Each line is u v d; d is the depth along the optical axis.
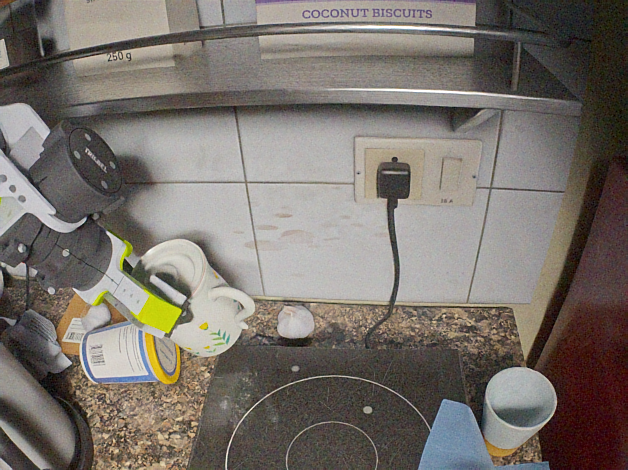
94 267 0.345
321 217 0.596
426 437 0.427
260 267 0.662
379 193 0.523
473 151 0.503
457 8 0.317
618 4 0.373
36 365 0.576
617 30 0.393
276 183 0.572
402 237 0.599
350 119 0.508
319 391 0.482
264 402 0.474
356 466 0.408
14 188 0.254
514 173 0.521
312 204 0.585
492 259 0.603
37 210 0.267
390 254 0.619
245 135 0.536
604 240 0.462
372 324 0.640
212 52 0.388
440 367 0.496
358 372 0.500
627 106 0.446
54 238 0.308
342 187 0.564
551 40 0.249
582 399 0.476
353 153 0.534
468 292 0.645
